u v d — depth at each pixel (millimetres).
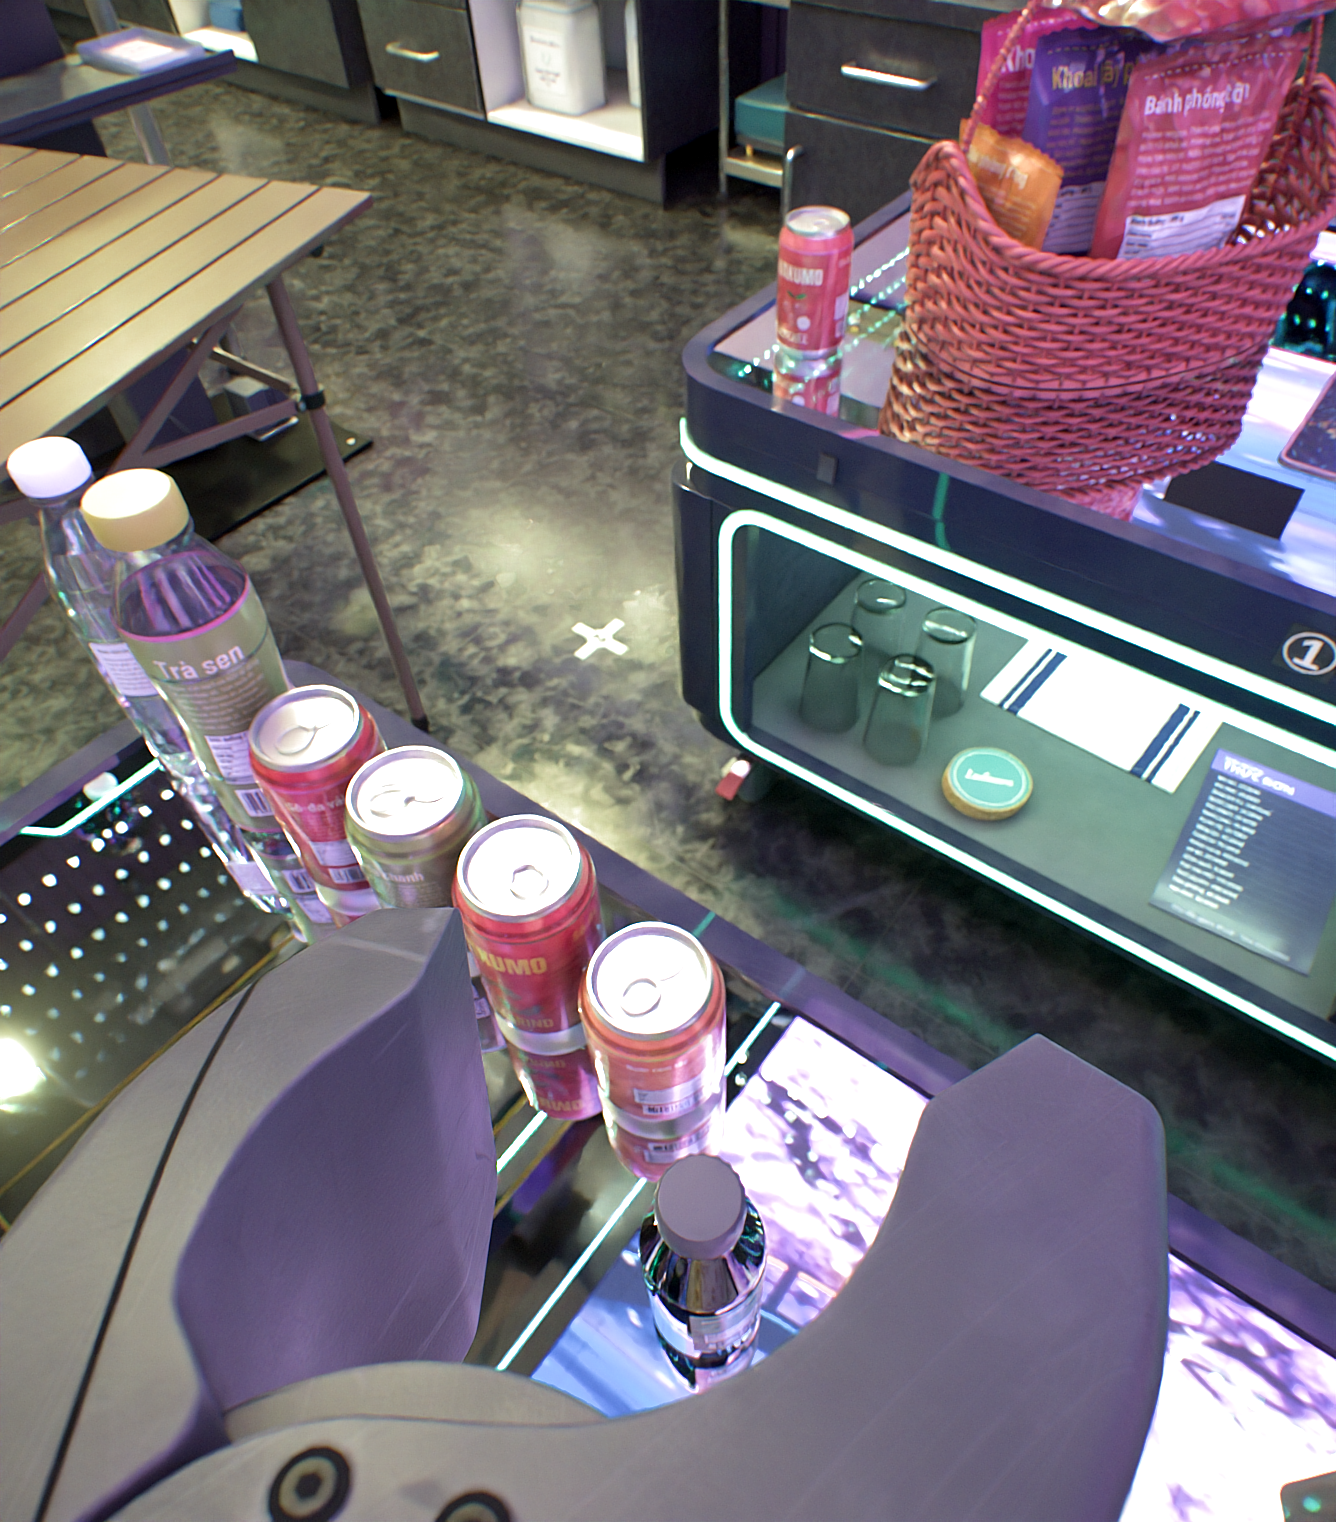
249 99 3292
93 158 1063
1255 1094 1112
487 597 1676
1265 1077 1124
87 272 888
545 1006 491
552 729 1483
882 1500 71
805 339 941
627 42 2692
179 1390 77
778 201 2683
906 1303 84
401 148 2986
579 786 1413
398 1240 132
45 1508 70
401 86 2891
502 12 2690
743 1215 345
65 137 1552
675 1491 71
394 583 1704
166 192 1000
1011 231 861
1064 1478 73
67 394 756
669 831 1359
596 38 2682
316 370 2165
